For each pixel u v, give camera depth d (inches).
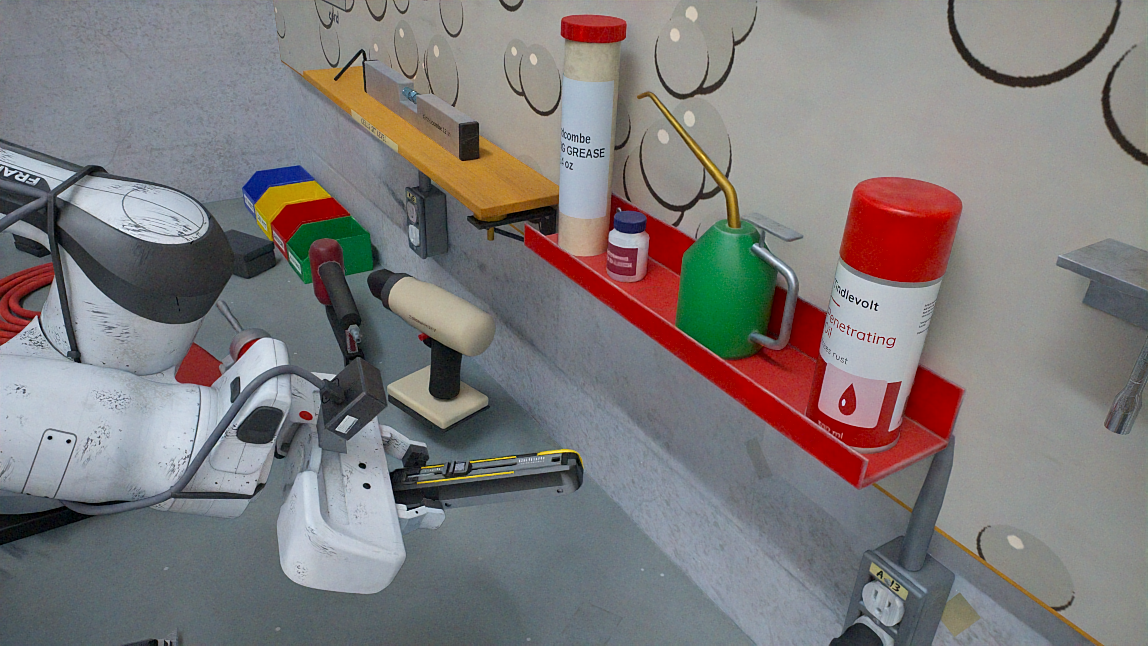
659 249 32.45
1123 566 20.17
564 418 44.83
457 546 39.08
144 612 35.12
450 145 39.87
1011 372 21.37
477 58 41.46
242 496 22.70
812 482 29.81
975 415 22.55
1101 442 19.88
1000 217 20.63
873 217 19.97
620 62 31.88
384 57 51.59
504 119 40.63
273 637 34.28
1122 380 19.14
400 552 23.27
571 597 36.72
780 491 31.39
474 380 51.16
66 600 35.51
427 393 44.94
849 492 28.40
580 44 29.17
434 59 45.65
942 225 19.65
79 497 21.25
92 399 20.85
